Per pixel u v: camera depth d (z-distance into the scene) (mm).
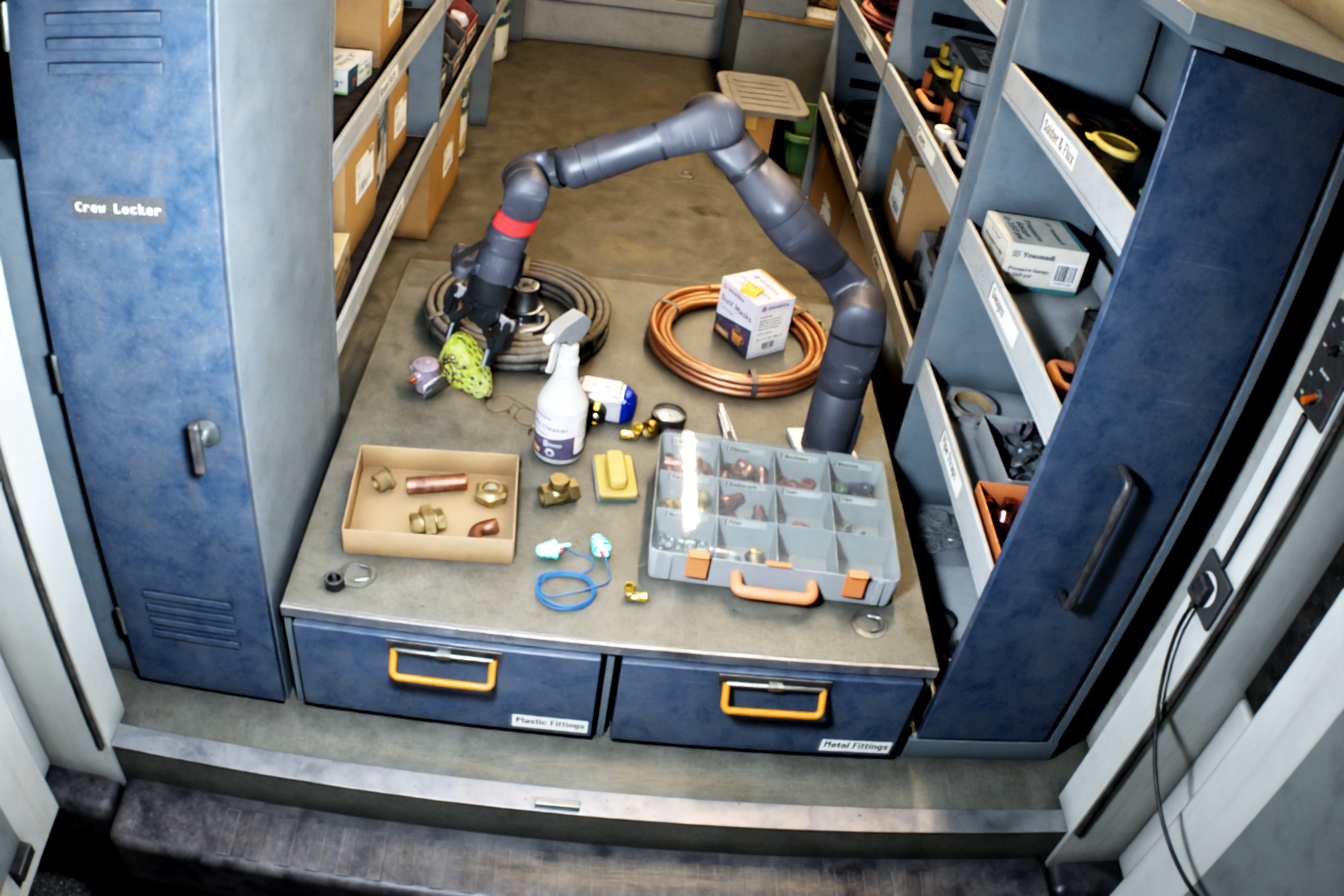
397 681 1643
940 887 1689
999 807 1728
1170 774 1588
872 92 3162
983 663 1643
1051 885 1723
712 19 4422
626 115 3869
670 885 1643
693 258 3064
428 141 2510
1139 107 1619
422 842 1638
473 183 3269
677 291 2344
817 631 1677
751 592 1666
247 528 1446
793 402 2152
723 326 2286
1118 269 1217
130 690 1657
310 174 1514
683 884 1647
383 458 1815
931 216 2335
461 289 1829
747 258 3109
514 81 4022
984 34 2336
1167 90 1558
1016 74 1586
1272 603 1341
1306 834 1158
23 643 1400
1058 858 1737
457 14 3252
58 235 1156
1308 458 1186
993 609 1566
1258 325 1255
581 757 1716
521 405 2025
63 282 1197
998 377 1995
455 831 1664
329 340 1786
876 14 2743
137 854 1540
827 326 2400
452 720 1702
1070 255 1684
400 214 2289
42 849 1430
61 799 1557
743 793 1701
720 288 2385
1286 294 1227
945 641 1887
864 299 1810
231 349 1268
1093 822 1666
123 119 1070
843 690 1652
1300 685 1243
